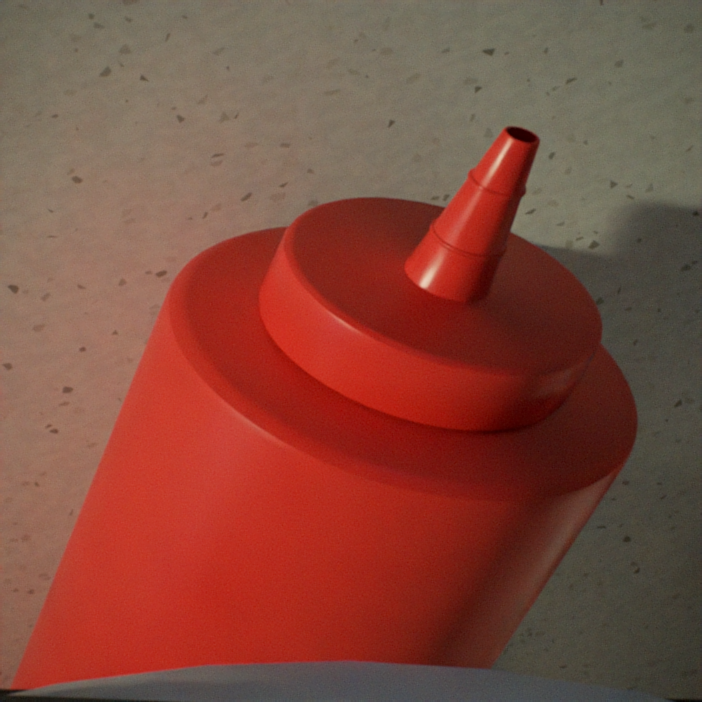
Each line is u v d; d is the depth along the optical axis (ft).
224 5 0.650
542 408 0.636
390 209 0.681
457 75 0.699
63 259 0.715
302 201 0.725
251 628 0.650
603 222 0.776
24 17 0.632
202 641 0.662
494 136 0.726
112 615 0.688
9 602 0.857
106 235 0.712
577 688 0.239
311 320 0.616
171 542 0.650
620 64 0.716
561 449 0.639
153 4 0.642
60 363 0.755
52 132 0.670
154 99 0.671
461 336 0.619
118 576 0.680
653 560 0.967
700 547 0.969
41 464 0.795
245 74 0.673
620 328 0.827
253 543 0.628
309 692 0.225
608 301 0.812
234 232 0.727
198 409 0.621
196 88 0.672
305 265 0.627
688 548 0.967
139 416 0.660
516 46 0.696
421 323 0.618
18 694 0.244
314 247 0.640
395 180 0.729
